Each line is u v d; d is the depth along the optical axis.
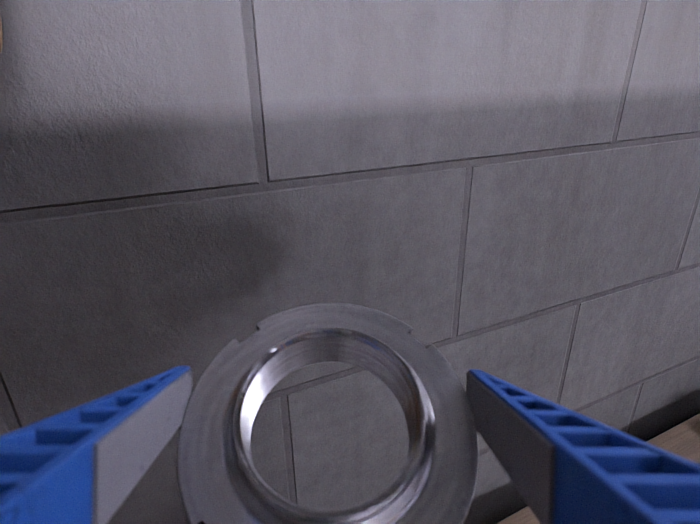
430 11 0.346
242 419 0.132
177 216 0.317
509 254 0.481
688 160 0.562
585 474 0.082
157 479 0.388
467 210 0.433
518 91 0.409
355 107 0.346
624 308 0.621
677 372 0.766
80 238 0.296
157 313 0.336
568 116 0.447
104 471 0.092
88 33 0.260
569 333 0.584
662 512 0.068
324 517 0.113
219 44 0.291
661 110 0.506
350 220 0.380
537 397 0.123
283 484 0.456
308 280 0.383
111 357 0.333
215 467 0.129
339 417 0.457
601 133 0.477
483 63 0.383
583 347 0.611
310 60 0.319
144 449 0.111
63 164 0.277
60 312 0.306
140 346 0.339
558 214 0.493
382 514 0.118
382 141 0.367
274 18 0.300
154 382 0.130
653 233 0.586
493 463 0.615
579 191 0.494
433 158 0.395
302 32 0.310
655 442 0.706
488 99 0.398
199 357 0.364
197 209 0.322
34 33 0.250
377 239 0.399
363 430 0.479
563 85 0.430
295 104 0.326
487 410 0.131
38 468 0.084
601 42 0.432
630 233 0.564
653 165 0.535
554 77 0.422
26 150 0.267
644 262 0.602
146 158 0.296
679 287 0.666
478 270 0.469
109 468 0.094
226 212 0.332
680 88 0.506
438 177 0.404
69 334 0.314
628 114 0.485
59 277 0.298
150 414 0.115
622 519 0.072
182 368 0.145
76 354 0.321
